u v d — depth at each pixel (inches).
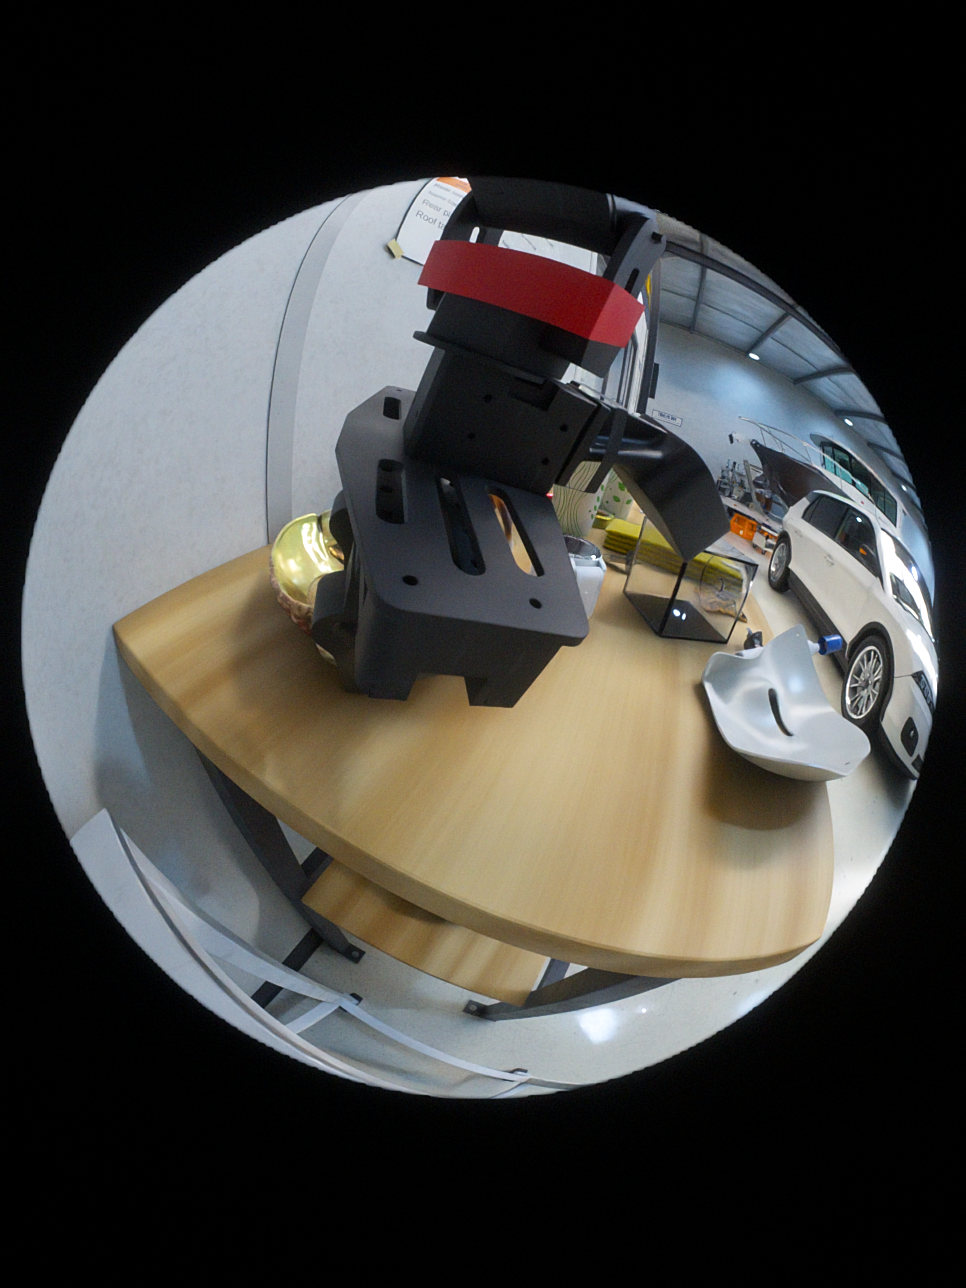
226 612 9.24
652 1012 21.03
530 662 3.05
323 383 12.47
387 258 10.66
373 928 16.88
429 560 2.84
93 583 6.60
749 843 5.28
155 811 10.19
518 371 3.27
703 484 4.41
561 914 4.36
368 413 4.61
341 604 4.31
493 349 3.18
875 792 43.81
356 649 3.16
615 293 2.45
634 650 10.55
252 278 6.09
